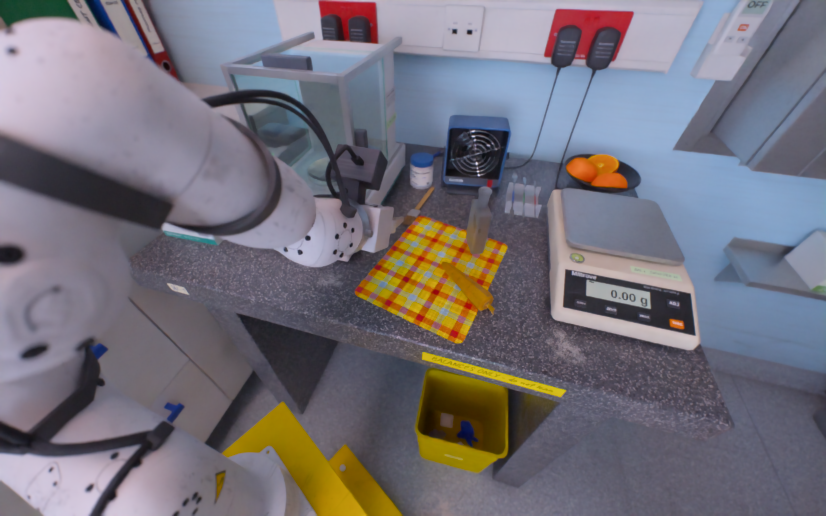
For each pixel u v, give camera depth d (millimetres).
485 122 664
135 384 722
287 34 826
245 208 216
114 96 134
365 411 1152
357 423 1123
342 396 1191
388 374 1253
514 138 894
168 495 221
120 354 676
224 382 1010
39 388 237
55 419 232
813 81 526
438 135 952
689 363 450
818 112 529
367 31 740
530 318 505
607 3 619
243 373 1095
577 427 595
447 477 1008
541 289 548
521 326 494
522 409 797
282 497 372
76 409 246
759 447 1068
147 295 708
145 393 750
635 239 521
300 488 438
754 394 1196
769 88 610
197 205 189
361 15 741
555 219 591
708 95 707
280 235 258
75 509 209
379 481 1001
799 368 1158
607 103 775
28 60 120
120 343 671
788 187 786
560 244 537
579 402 455
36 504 220
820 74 517
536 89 798
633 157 840
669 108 746
